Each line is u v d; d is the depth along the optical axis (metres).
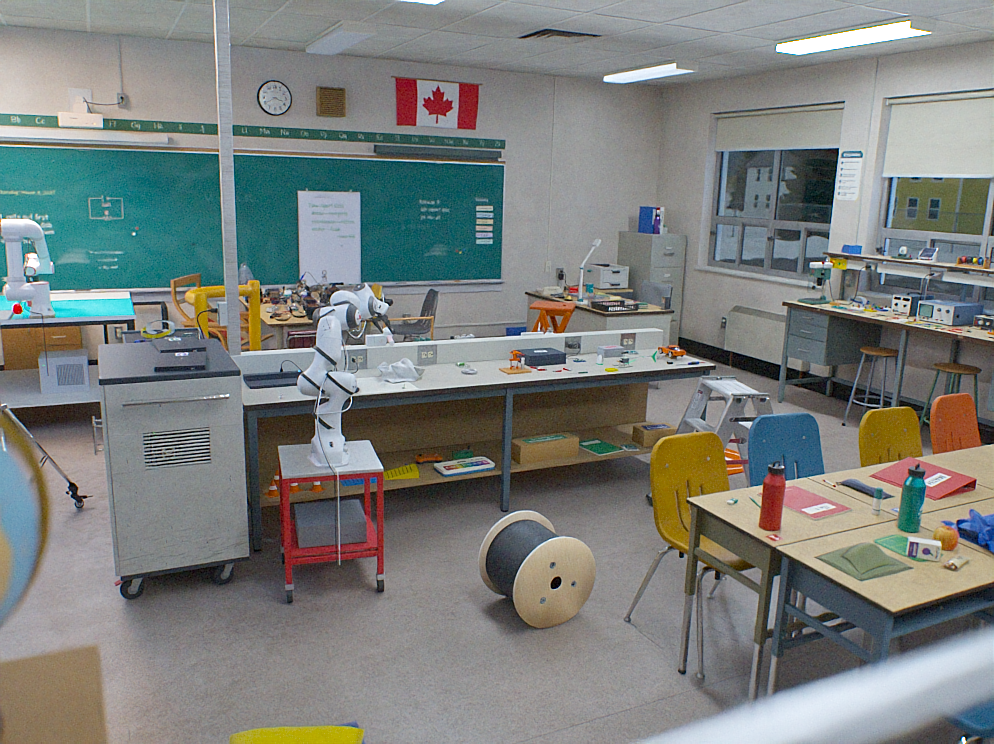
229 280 4.196
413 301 8.581
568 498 4.843
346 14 5.810
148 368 3.419
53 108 6.786
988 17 5.155
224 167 4.068
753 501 2.963
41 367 5.841
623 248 9.450
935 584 2.365
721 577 3.620
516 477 5.166
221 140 4.034
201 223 7.488
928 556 2.516
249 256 7.740
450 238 8.598
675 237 9.073
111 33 6.808
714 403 7.129
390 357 4.656
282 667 3.067
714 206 8.932
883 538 2.673
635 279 9.284
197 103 7.265
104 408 3.248
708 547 3.184
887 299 6.863
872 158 6.914
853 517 2.849
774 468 2.675
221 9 3.905
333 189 7.951
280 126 7.619
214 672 3.020
